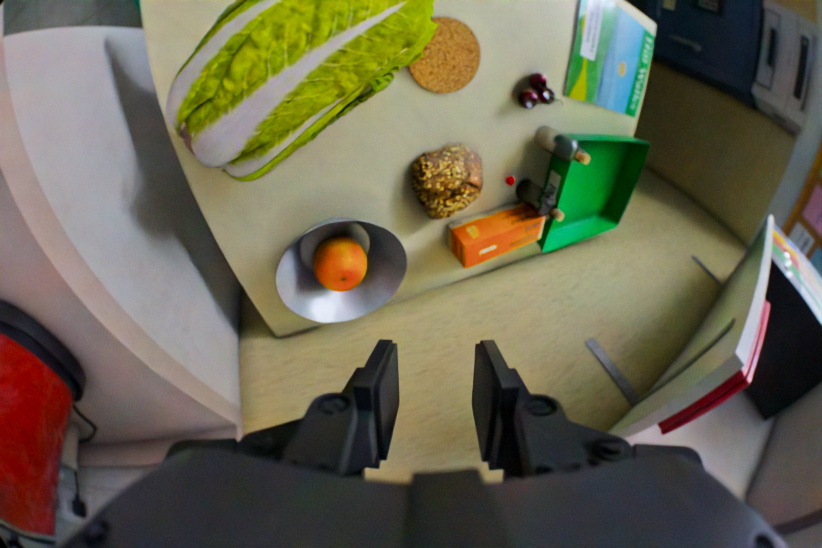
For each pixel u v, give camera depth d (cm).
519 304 53.3
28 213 5.7
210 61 11.2
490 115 34.6
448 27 23.8
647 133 107.6
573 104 37.6
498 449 6.3
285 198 31.8
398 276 40.4
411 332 49.4
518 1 23.2
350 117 28.4
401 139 32.8
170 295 27.8
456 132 34.8
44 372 8.3
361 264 35.8
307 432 5.1
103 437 22.9
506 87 32.2
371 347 47.3
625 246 66.4
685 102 77.4
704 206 88.6
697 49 42.0
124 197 19.8
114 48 12.1
